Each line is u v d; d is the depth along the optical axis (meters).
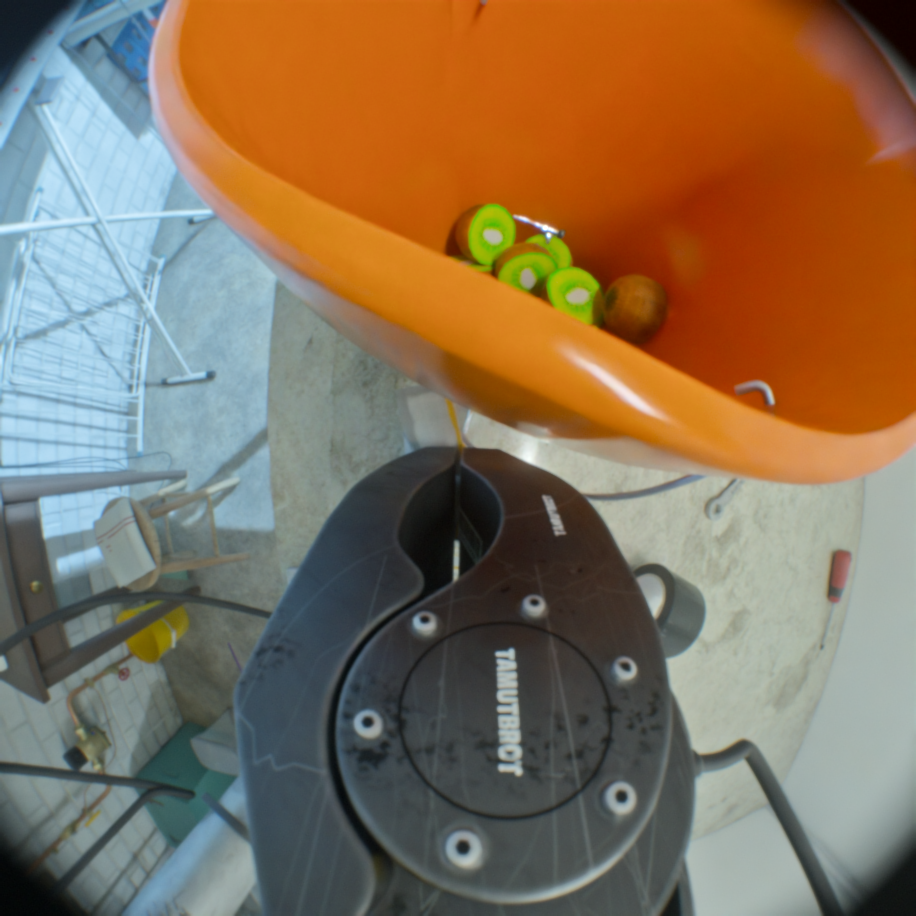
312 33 0.056
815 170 0.070
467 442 0.205
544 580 0.052
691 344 0.161
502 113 0.143
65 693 0.581
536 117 0.145
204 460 1.075
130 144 0.706
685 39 0.071
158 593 0.126
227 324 1.059
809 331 0.082
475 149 0.170
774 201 0.094
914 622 0.217
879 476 0.299
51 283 0.593
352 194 0.127
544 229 0.245
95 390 0.802
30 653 0.352
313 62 0.065
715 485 0.314
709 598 0.319
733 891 0.227
